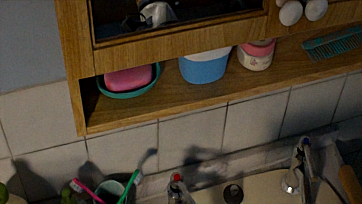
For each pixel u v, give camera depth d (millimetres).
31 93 796
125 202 952
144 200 1069
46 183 970
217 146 1058
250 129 1052
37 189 974
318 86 1024
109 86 720
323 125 1136
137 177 908
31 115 830
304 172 987
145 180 1042
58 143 899
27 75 776
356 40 825
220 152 1077
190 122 974
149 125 942
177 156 1038
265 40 752
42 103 819
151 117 728
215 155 1079
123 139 947
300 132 1124
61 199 1007
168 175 1051
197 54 705
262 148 1098
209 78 750
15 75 768
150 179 1043
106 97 737
